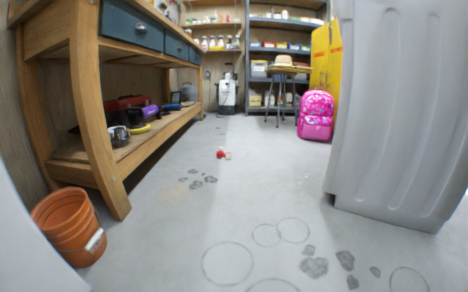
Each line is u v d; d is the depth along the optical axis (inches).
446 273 7.12
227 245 18.44
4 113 10.32
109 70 38.58
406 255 12.38
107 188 17.66
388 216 18.39
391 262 12.38
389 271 11.39
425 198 14.37
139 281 11.99
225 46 93.28
